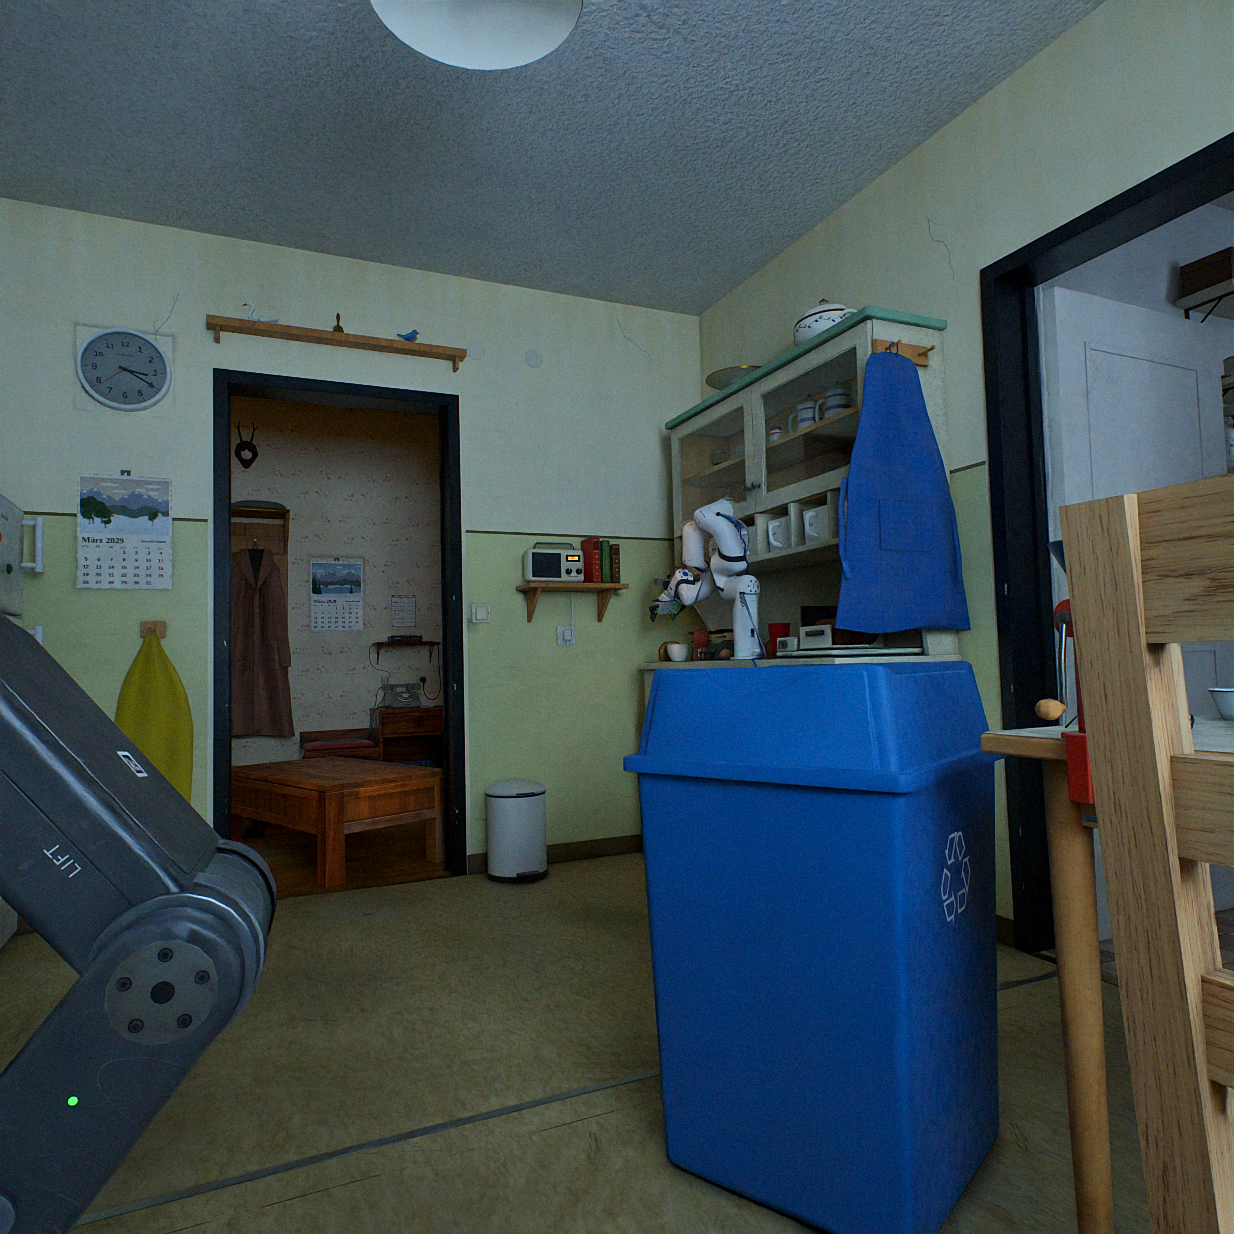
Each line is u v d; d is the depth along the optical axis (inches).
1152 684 16.73
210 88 98.14
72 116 102.63
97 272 123.67
